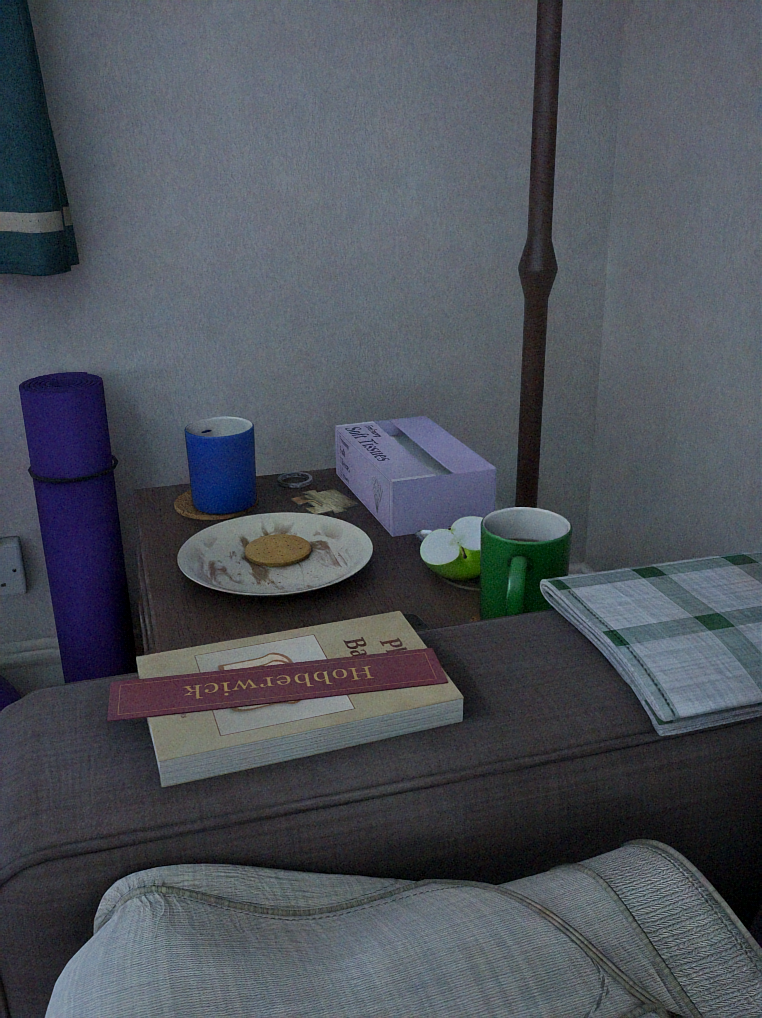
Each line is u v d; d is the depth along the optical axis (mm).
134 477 1494
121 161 1326
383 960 457
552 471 1702
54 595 1389
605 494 1686
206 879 496
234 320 1450
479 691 605
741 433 1297
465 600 930
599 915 488
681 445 1440
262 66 1332
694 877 507
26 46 1163
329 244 1448
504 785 556
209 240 1397
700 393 1378
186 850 509
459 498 1081
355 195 1432
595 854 584
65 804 511
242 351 1470
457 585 959
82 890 495
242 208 1394
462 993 438
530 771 561
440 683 583
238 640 629
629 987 451
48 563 1372
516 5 1397
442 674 591
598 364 1651
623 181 1508
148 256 1381
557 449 1689
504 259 1534
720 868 620
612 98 1488
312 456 1565
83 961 448
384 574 984
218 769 531
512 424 1646
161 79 1302
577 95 1471
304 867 527
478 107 1435
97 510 1339
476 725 574
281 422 1529
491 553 829
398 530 1070
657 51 1376
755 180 1207
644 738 579
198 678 587
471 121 1440
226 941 461
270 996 432
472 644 659
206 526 1102
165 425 1478
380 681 584
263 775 535
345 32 1346
